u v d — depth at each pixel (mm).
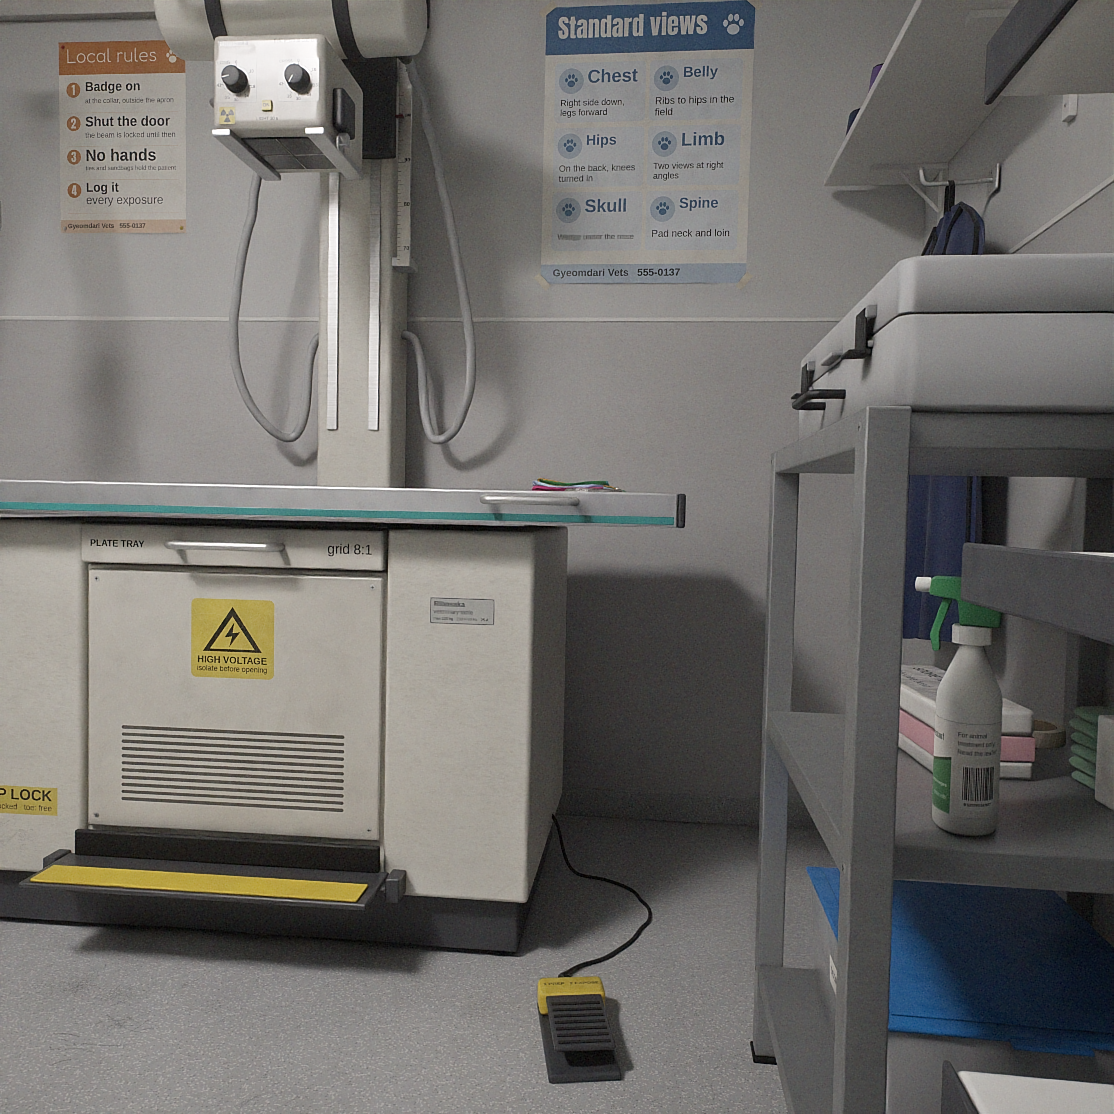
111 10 2326
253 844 1559
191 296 2369
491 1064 1280
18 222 2409
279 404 2352
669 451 2253
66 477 2422
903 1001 905
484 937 1578
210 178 2349
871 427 719
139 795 1604
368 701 1553
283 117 1657
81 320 2398
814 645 2237
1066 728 1211
